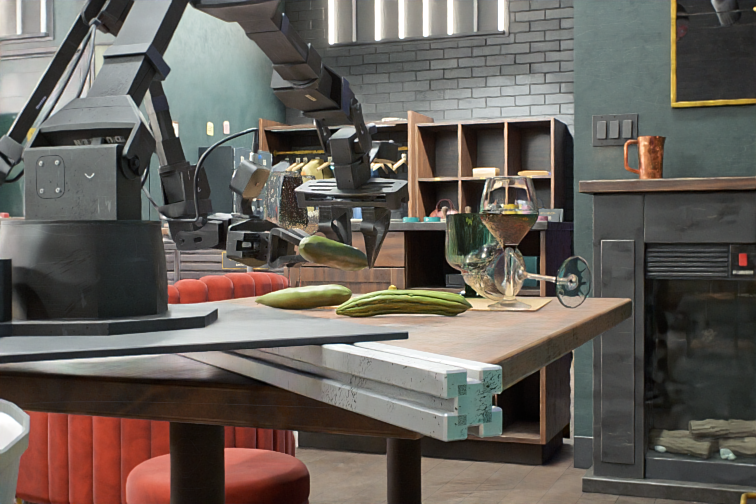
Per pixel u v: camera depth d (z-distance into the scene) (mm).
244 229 1357
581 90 3748
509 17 7315
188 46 6656
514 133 7106
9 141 1298
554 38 7200
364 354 649
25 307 749
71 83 6405
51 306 749
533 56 7257
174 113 6504
